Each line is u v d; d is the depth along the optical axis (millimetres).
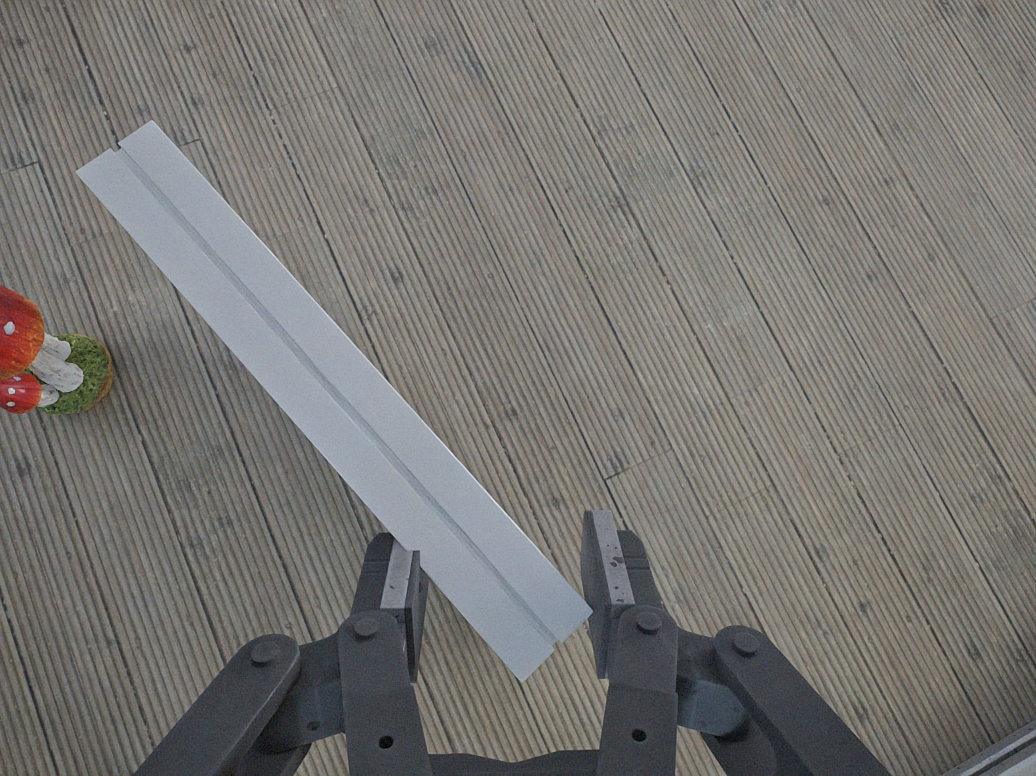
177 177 178
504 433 289
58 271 288
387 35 323
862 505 295
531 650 161
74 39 310
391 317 295
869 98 337
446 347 295
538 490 285
